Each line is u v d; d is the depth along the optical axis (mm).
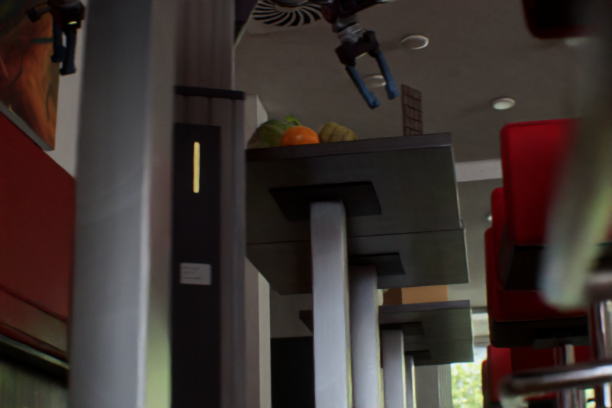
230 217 1674
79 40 4527
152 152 1054
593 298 441
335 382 2458
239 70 5964
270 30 5477
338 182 2496
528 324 2799
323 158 2340
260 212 2707
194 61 1750
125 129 1057
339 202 2588
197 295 1613
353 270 3207
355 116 6643
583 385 721
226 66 1763
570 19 1153
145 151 1045
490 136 7006
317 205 2596
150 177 1042
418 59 5867
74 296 1013
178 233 1635
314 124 6757
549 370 728
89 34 1099
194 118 1702
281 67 5938
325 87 6212
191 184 1665
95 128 1063
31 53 3862
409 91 2438
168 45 1138
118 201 1034
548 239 2061
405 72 6029
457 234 2938
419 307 3908
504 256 2258
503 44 5692
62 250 3798
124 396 974
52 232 3734
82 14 2331
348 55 2571
